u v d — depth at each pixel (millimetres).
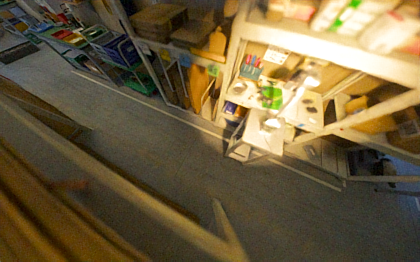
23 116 706
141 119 1978
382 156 1559
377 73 511
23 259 215
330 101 1227
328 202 1436
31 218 327
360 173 1445
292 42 565
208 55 843
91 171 549
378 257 1180
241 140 890
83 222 421
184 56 924
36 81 2400
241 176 1571
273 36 577
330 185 1532
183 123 1956
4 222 251
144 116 2009
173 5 1024
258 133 897
